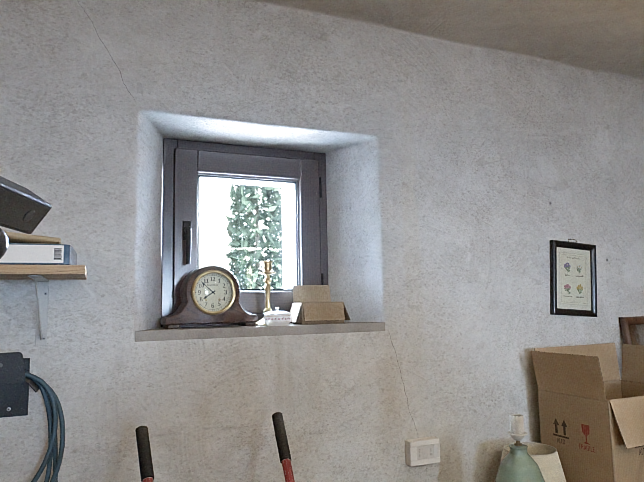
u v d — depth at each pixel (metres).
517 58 2.251
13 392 1.430
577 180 2.302
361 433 1.797
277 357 1.720
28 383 1.336
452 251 2.020
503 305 2.081
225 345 1.660
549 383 1.963
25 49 1.535
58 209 1.524
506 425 2.026
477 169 2.109
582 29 2.058
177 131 1.845
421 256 1.964
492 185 2.130
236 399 1.654
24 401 1.437
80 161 1.558
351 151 2.047
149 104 1.654
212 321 1.729
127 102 1.631
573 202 2.280
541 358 1.978
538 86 2.280
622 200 2.396
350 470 1.769
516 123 2.205
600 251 2.311
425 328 1.939
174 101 1.684
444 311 1.978
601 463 1.768
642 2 1.882
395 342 1.887
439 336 1.956
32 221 0.409
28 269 1.240
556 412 1.938
